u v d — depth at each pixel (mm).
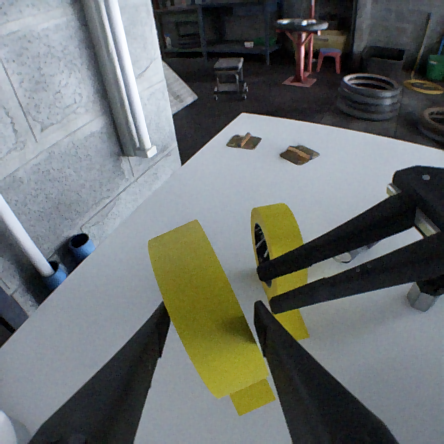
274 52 4455
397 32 3427
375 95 2409
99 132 644
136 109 632
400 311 364
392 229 217
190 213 541
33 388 336
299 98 3026
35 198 556
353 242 218
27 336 391
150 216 547
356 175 576
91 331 391
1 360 365
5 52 417
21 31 426
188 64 4423
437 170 215
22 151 504
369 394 299
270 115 2767
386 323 356
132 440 89
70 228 655
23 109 478
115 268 467
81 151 619
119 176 741
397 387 299
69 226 651
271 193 559
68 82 536
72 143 593
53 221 609
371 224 210
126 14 589
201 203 558
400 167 585
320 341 352
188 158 2338
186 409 312
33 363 361
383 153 626
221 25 4539
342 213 504
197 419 303
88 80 573
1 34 404
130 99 615
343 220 492
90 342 379
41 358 365
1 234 512
